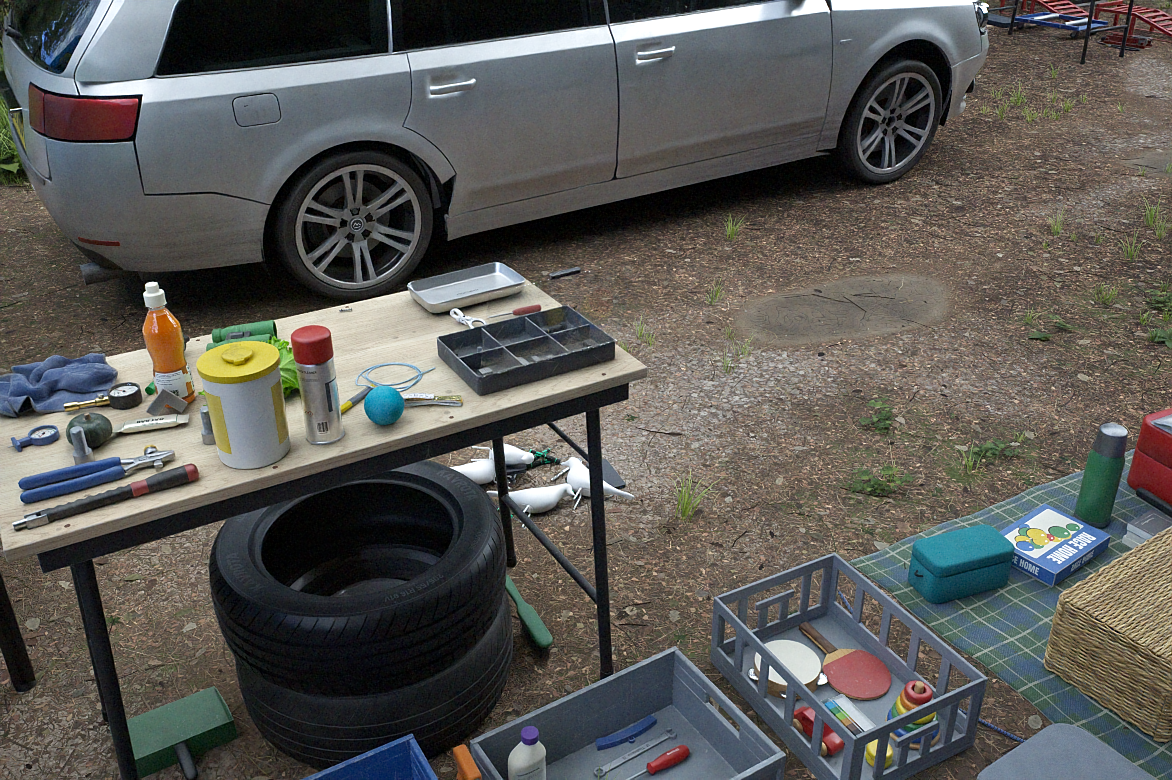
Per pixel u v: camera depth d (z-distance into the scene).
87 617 1.815
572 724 2.260
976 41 5.613
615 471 3.261
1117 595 2.429
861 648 2.578
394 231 4.366
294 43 4.149
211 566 2.242
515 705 2.439
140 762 2.259
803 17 4.937
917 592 2.761
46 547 1.649
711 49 4.738
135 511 1.701
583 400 2.068
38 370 2.056
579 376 2.078
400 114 4.139
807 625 2.612
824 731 2.292
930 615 2.683
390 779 2.088
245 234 4.078
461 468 3.190
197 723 2.400
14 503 1.726
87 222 3.948
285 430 1.825
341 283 4.338
